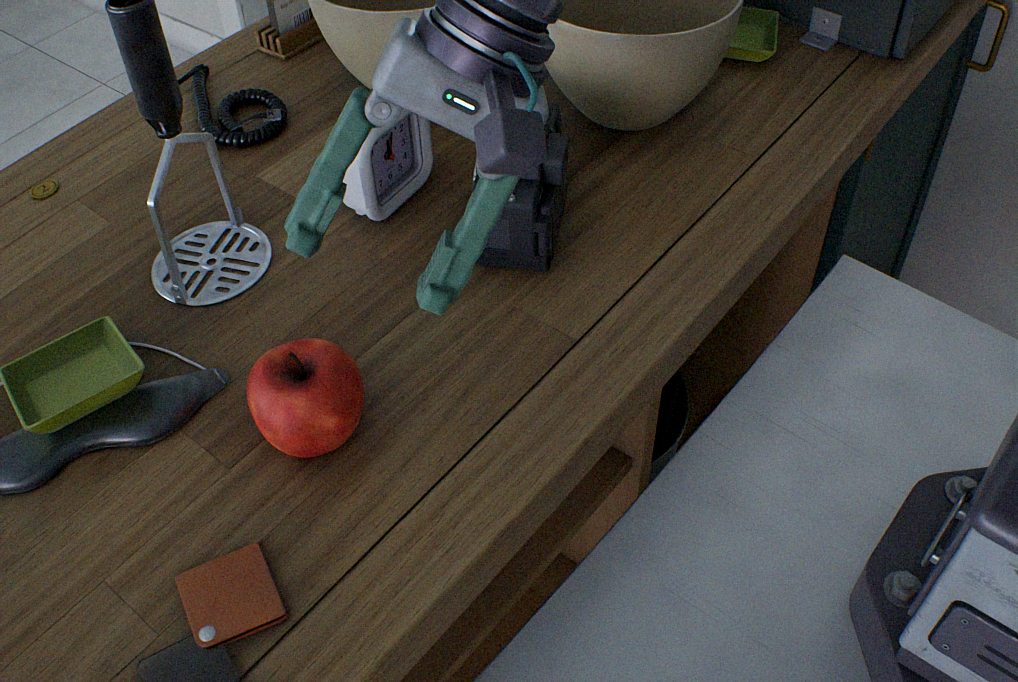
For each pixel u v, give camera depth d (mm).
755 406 734
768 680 583
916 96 1119
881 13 864
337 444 570
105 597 521
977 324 786
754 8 919
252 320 669
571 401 611
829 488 680
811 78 867
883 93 849
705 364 1378
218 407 615
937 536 495
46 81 2681
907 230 1499
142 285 697
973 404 727
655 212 736
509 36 436
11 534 550
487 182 499
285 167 790
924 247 1573
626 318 660
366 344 650
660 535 659
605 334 650
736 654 596
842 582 627
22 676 487
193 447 593
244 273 702
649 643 604
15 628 507
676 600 624
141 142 826
